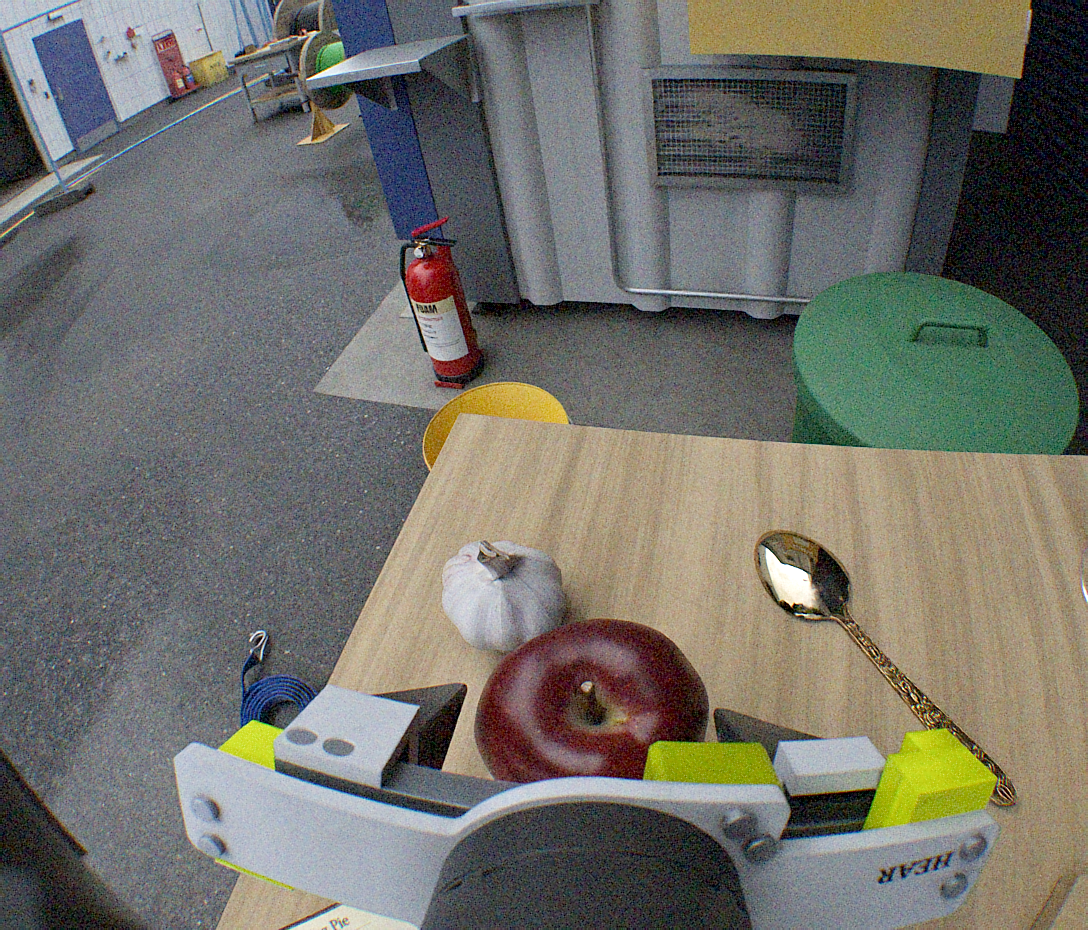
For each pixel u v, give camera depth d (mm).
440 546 307
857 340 771
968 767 79
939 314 775
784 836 89
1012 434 598
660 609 262
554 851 64
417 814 81
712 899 56
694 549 285
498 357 1786
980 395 642
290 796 79
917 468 295
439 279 1501
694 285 1649
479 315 1976
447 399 1669
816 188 1314
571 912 51
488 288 1828
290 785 82
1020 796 148
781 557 262
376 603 282
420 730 118
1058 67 2100
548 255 1704
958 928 114
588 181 1536
